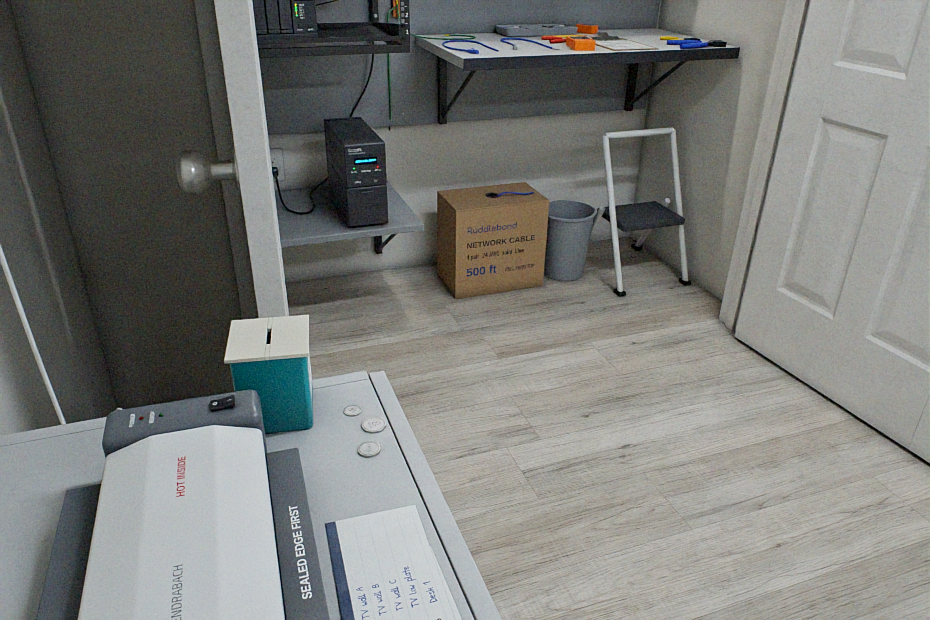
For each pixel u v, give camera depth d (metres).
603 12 2.601
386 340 2.317
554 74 2.644
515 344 2.312
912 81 1.674
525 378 2.140
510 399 2.044
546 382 2.124
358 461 0.656
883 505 1.698
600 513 1.655
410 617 0.508
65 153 1.437
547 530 1.605
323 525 0.586
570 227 2.604
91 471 0.637
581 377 2.151
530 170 2.815
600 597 1.448
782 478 1.774
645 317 2.490
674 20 2.627
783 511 1.673
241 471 0.544
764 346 2.251
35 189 1.255
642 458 1.829
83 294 1.525
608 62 2.168
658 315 2.504
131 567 0.456
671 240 2.851
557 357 2.248
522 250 2.583
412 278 2.722
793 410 2.026
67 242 1.448
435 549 0.566
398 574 0.541
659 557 1.543
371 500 0.612
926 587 1.488
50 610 0.469
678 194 2.678
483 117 2.624
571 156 2.851
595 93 2.739
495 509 1.659
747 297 2.276
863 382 1.949
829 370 2.043
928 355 1.770
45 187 1.334
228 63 0.779
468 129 2.645
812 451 1.868
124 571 0.455
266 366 0.652
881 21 1.715
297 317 0.708
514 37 2.401
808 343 2.093
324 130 2.350
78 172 1.461
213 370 1.771
